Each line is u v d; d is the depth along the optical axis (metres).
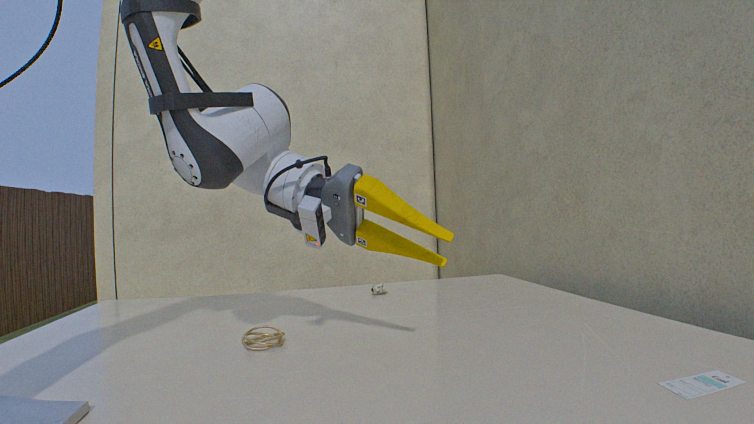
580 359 0.528
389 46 2.330
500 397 0.436
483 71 1.640
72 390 0.453
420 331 0.710
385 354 0.599
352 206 0.536
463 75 1.858
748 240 0.594
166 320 0.836
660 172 0.790
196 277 2.085
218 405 0.436
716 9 0.616
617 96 0.904
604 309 0.781
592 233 1.019
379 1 2.329
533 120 1.283
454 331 0.701
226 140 0.469
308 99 2.231
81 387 0.465
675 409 0.360
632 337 0.596
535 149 1.280
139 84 2.060
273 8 2.211
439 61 2.192
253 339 0.683
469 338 0.657
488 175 1.635
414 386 0.480
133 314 0.890
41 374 0.494
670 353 0.510
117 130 2.030
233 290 2.118
